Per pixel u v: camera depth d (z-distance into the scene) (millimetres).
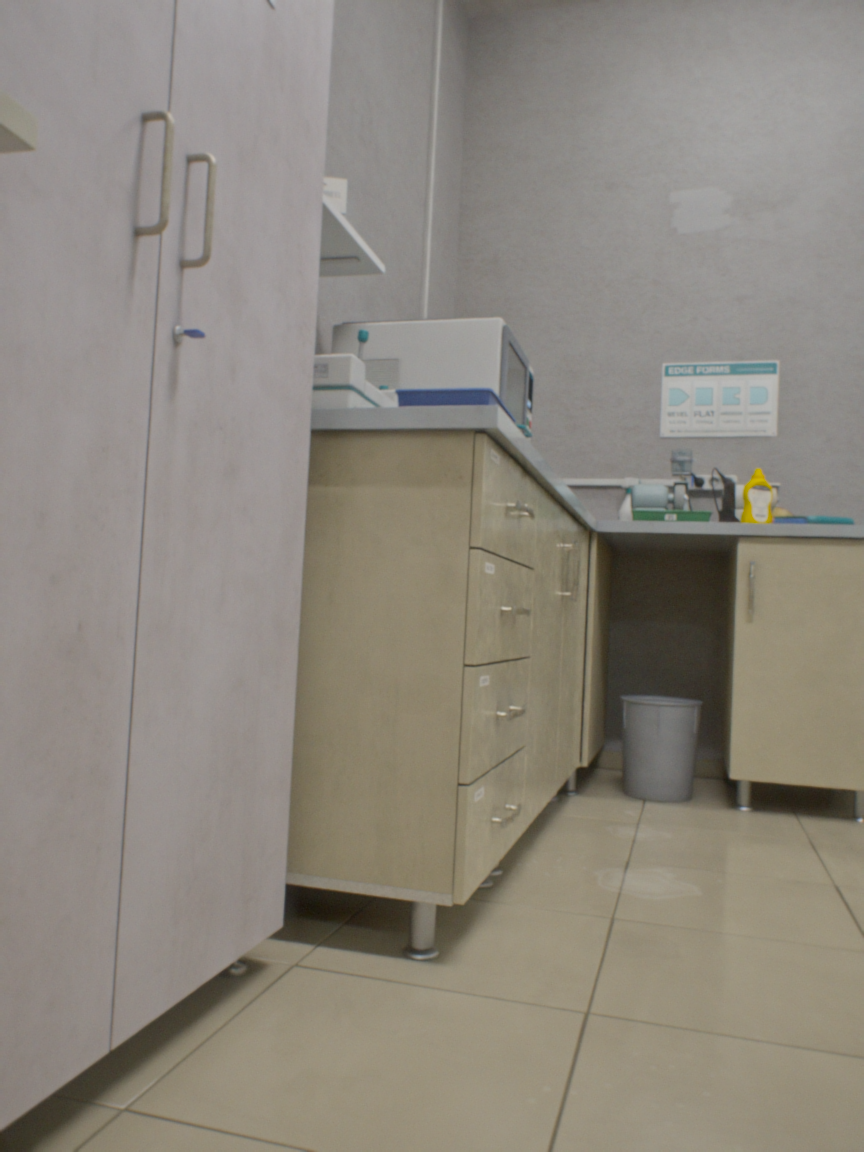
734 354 3601
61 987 932
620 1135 1017
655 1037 1265
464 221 3929
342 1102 1057
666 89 3727
